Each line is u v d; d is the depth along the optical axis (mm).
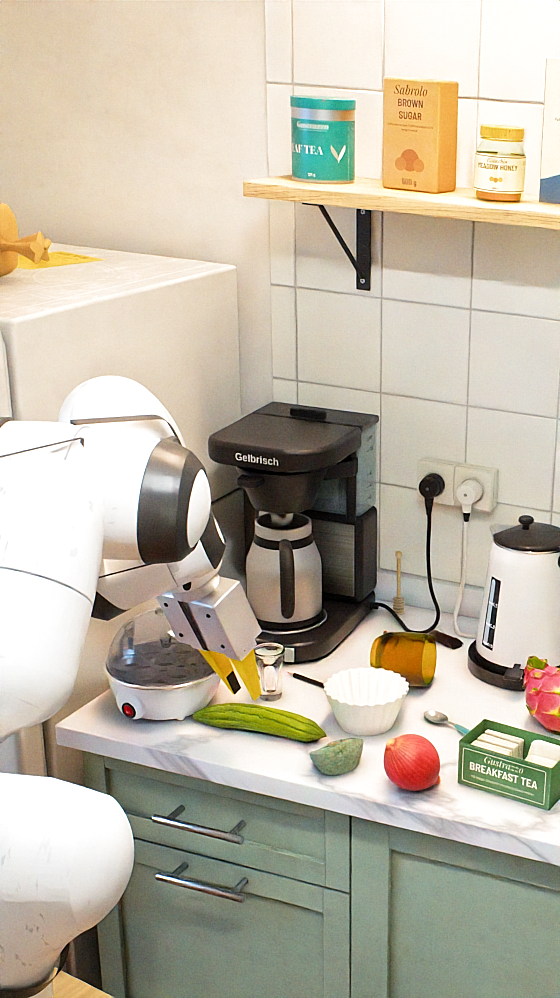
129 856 941
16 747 1806
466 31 1915
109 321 1830
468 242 2022
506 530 1986
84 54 2122
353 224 2071
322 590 2162
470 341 2078
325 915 1812
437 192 1882
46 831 898
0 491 991
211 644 1688
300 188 1864
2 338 1637
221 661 1757
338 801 1696
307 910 1830
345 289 2113
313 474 1966
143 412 1185
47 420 1741
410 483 2196
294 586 1974
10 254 1853
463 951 1768
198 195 2144
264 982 1904
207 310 2058
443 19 1919
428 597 2241
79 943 2018
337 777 1726
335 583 2152
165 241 2192
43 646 964
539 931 1717
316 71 2005
